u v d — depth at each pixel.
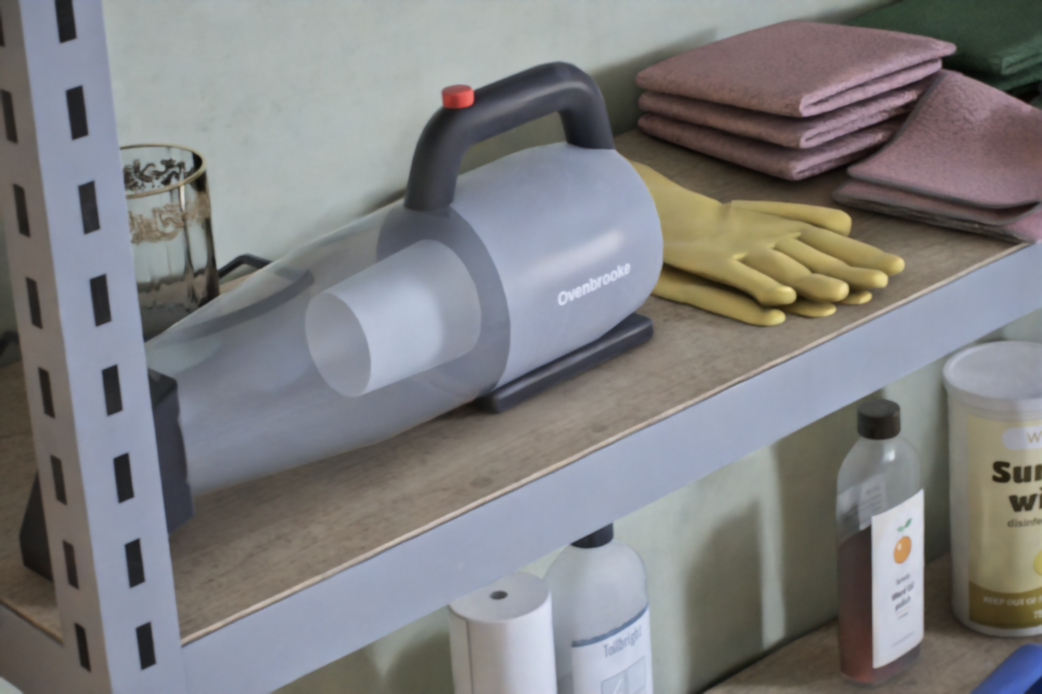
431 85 1.604
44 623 1.150
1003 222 1.480
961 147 1.587
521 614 1.602
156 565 1.103
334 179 1.569
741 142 1.617
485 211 1.292
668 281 1.455
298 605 1.167
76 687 1.128
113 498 1.079
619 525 1.818
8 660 1.182
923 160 1.575
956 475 1.919
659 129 1.671
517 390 1.322
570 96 1.334
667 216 1.514
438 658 1.727
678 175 1.623
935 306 1.437
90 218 1.038
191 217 1.373
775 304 1.404
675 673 1.898
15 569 1.199
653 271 1.358
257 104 1.516
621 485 1.295
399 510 1.229
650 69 1.671
